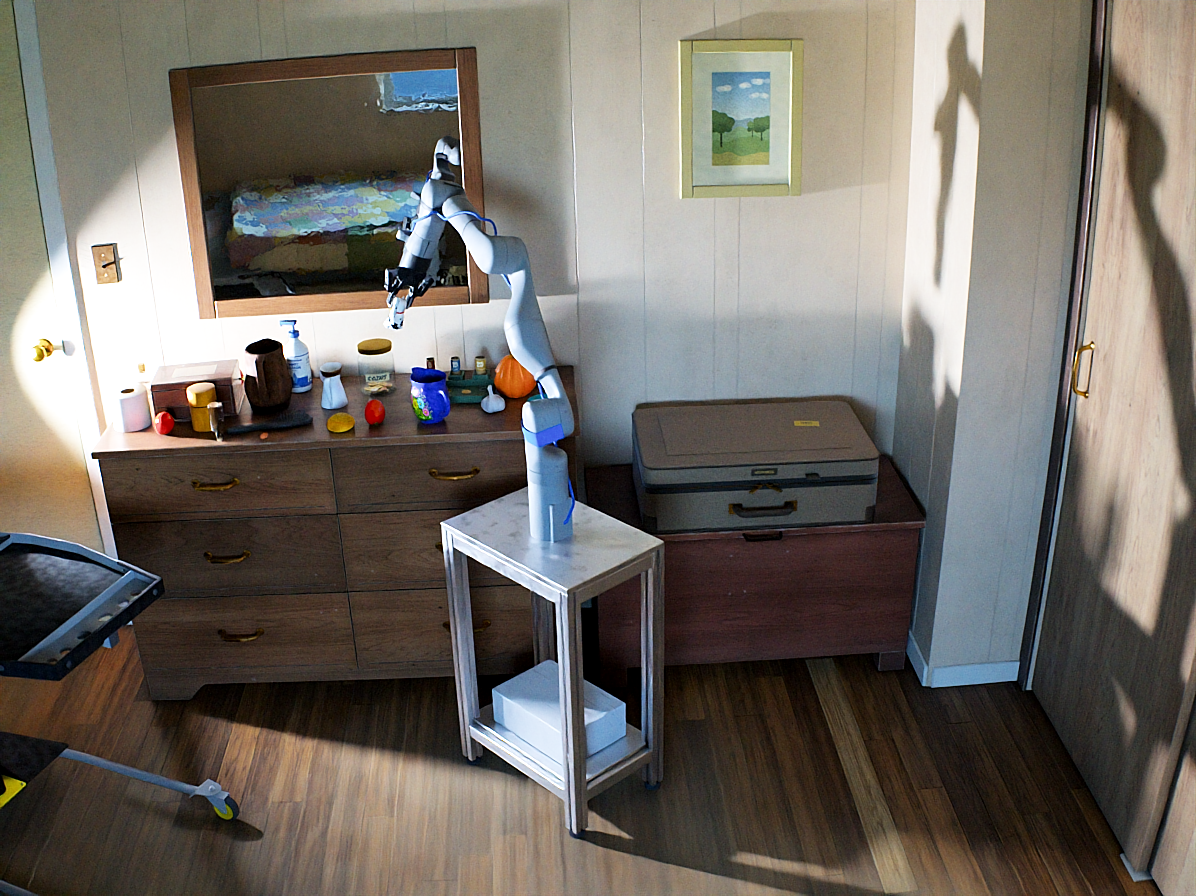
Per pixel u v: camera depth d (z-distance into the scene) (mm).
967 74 2949
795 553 3489
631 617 3555
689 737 3438
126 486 3318
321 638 3545
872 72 3377
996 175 2960
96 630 2585
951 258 3197
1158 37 2516
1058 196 2986
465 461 3329
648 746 3192
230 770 3345
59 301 3545
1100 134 2858
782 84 3375
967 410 3227
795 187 3490
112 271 3523
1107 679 3007
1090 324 3031
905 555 3508
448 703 3614
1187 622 2579
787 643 3616
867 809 3131
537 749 3172
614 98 3387
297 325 3628
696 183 3488
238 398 3484
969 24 2896
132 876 2959
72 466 3789
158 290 3561
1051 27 2804
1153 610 2746
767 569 3507
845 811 3129
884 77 3383
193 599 3475
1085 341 3069
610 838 3079
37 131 3327
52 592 2786
